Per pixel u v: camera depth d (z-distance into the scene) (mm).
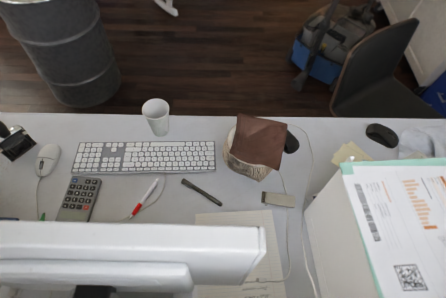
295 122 997
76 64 1687
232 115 1962
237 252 381
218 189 865
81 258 434
